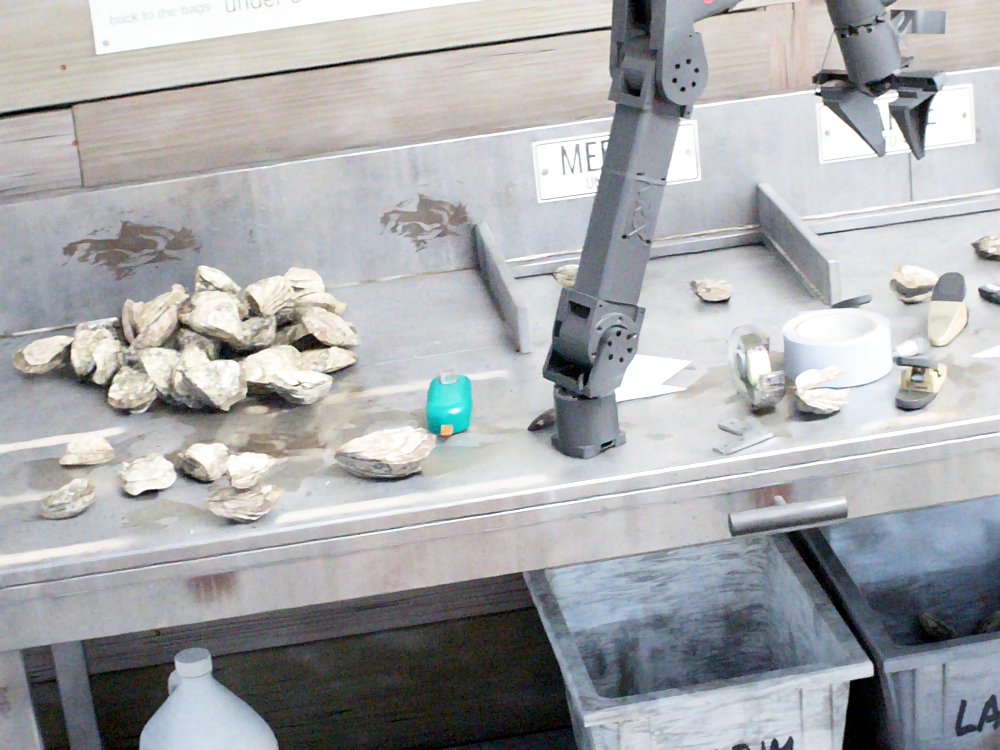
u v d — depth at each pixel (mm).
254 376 2634
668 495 2316
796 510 2293
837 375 2424
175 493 2419
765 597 3152
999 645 2791
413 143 2934
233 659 3171
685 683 3176
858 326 2565
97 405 2675
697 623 3157
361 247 2962
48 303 2925
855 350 2486
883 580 3180
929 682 2820
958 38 3044
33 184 2928
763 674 2775
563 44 2971
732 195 3012
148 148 2935
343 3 2912
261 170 2912
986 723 2856
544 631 3225
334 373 2692
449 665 3220
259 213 2929
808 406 2418
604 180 2378
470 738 3260
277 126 2951
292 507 2358
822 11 3006
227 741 2836
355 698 3216
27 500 2440
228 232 2931
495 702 3248
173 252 2928
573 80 2988
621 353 2375
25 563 2250
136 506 2398
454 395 2510
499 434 2478
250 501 2323
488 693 3242
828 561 3031
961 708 2841
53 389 2737
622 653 3152
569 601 3122
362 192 2940
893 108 2478
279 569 2283
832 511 2296
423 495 2353
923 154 2531
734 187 3009
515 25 2954
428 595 3183
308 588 2293
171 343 2733
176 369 2622
